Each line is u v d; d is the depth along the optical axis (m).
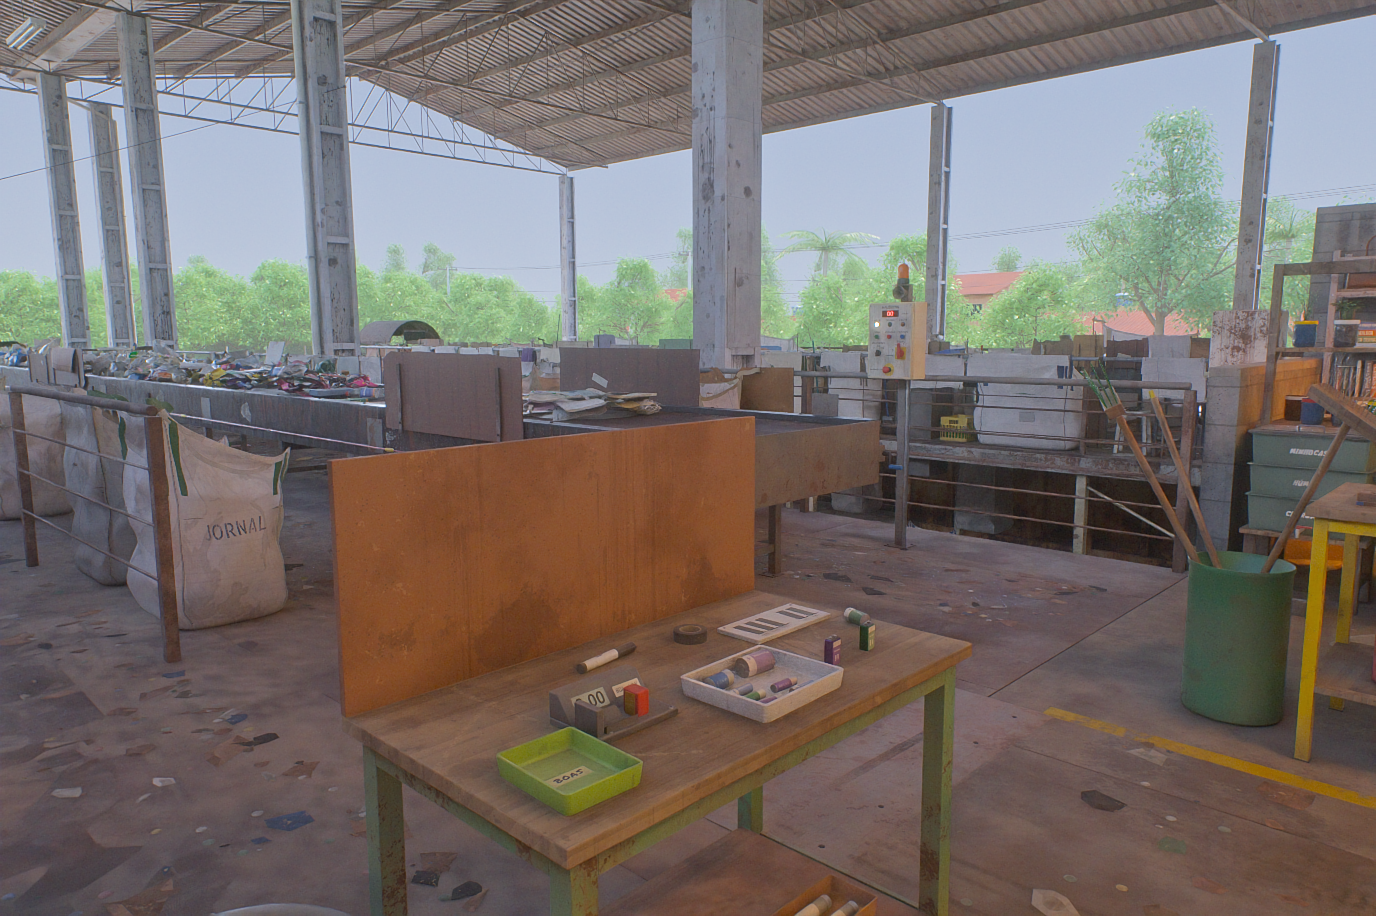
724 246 7.320
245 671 3.622
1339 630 3.191
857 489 15.774
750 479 1.963
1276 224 49.014
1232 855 2.336
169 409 3.970
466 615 1.481
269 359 12.799
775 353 12.504
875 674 1.510
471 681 1.487
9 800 2.641
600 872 1.070
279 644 3.932
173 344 17.163
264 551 4.249
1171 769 2.788
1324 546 2.748
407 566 1.397
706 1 7.200
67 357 9.690
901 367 5.355
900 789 2.655
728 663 1.500
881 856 2.327
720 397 6.707
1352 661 3.009
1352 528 2.697
